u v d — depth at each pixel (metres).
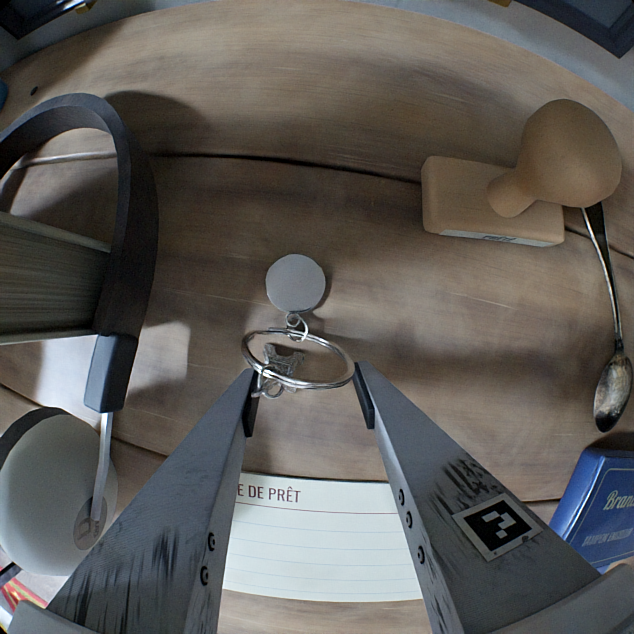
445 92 0.126
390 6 0.137
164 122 0.130
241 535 0.130
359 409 0.130
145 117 0.130
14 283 0.061
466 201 0.111
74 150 0.131
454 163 0.110
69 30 0.134
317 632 0.133
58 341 0.133
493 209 0.110
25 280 0.065
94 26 0.140
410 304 0.129
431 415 0.129
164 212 0.131
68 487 0.084
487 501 0.051
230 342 0.131
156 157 0.131
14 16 0.078
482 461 0.129
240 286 0.130
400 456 0.068
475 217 0.111
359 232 0.129
